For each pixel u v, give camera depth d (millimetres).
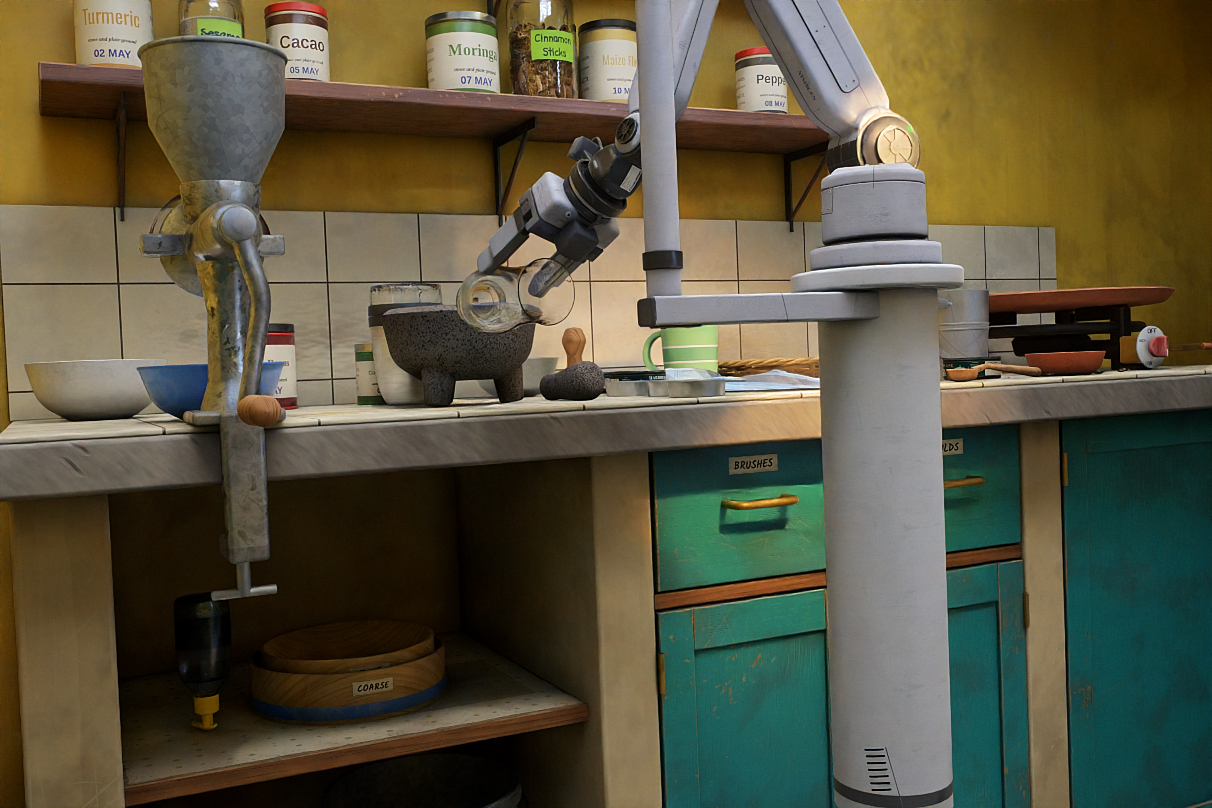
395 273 1833
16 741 1617
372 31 1825
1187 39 2641
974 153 2368
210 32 1585
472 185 1899
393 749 1334
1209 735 1893
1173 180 2625
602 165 1175
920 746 1095
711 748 1481
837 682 1132
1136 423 1804
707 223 2080
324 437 1182
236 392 1142
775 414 1421
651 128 1031
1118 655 1800
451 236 1872
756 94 1966
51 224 1619
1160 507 1837
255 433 1123
